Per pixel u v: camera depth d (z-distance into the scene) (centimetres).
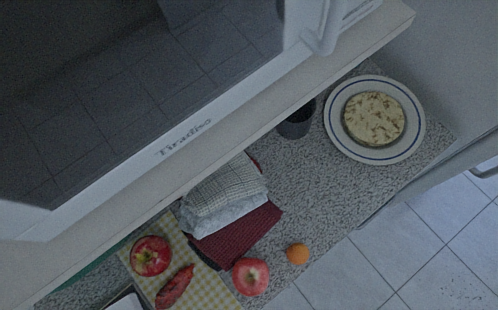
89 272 68.4
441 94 77.3
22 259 32.7
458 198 159.5
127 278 67.7
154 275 62.6
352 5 34.6
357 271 150.0
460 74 69.2
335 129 75.5
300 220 70.4
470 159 82.8
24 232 27.8
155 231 70.5
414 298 145.1
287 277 66.5
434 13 65.2
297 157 75.4
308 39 31.5
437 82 76.0
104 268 68.6
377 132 73.9
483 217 155.9
